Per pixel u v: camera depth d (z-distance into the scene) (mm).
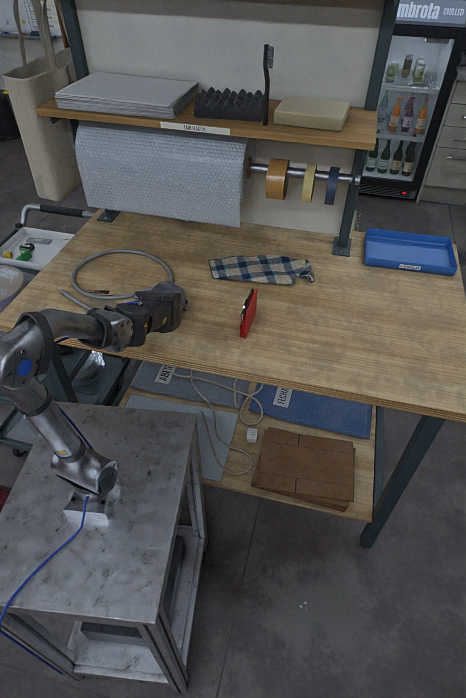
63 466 832
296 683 1363
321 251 1398
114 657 1278
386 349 1100
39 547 859
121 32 1158
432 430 1104
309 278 1276
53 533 878
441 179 3338
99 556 849
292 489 1515
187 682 1339
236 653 1415
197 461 1171
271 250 1399
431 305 1220
